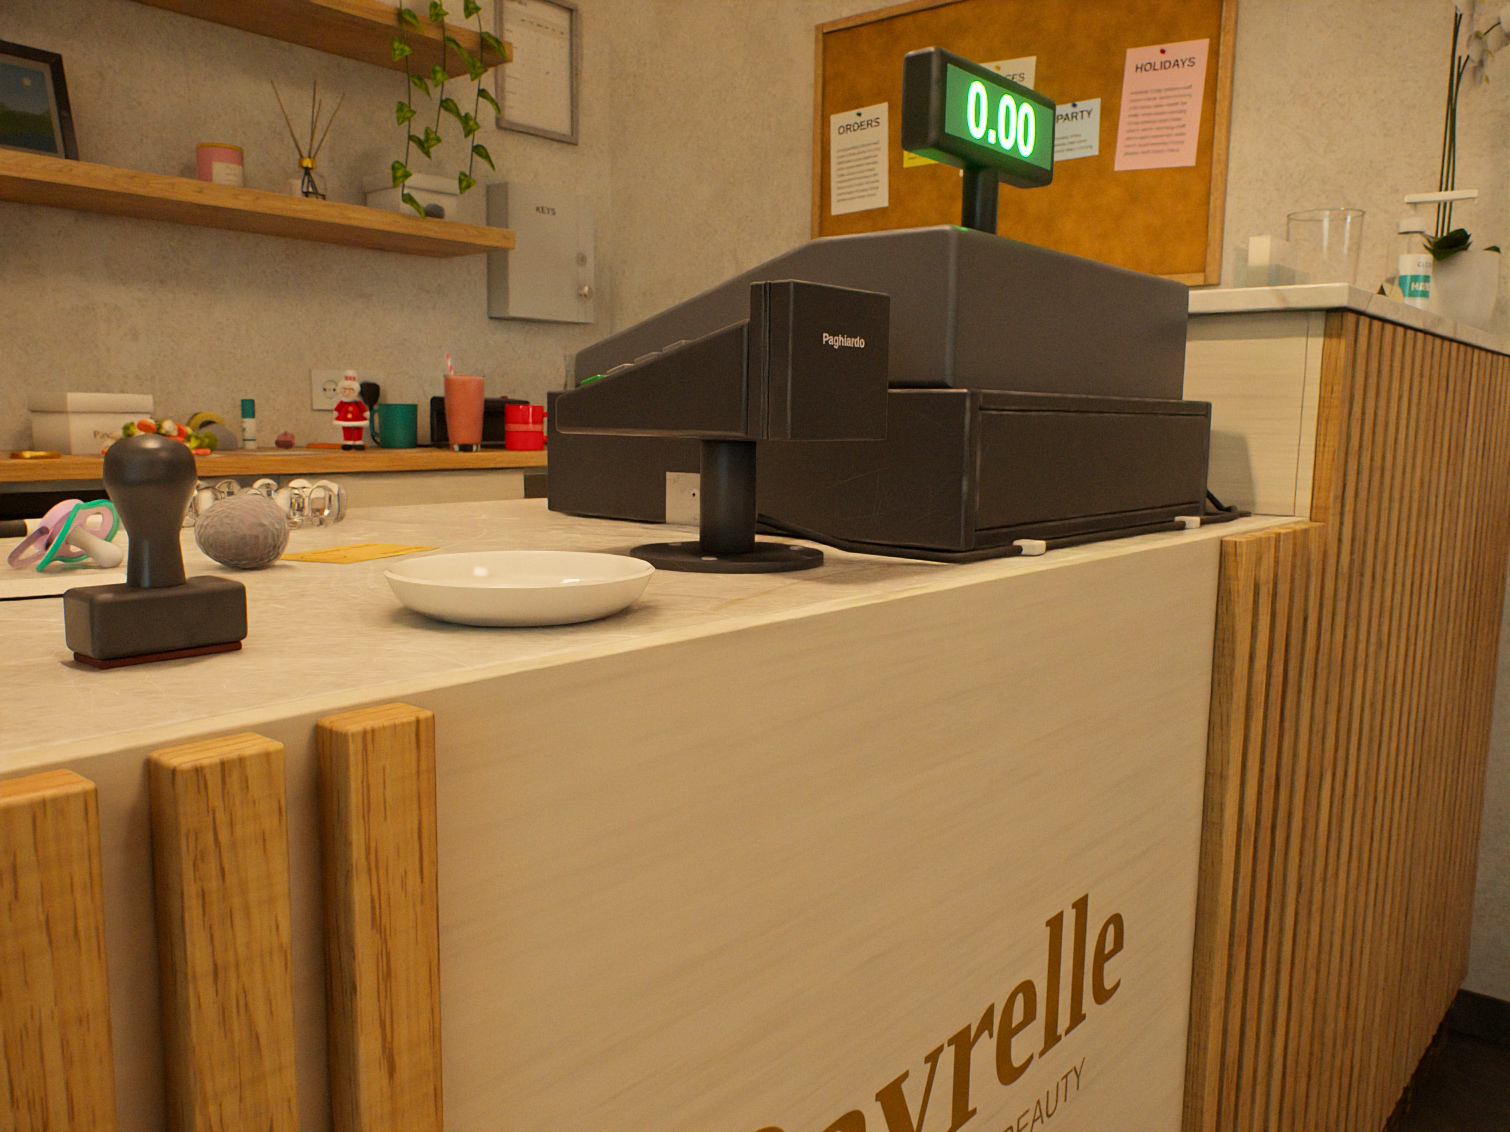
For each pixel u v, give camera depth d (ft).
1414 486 4.177
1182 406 3.159
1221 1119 3.156
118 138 7.022
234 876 0.970
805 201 8.685
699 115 9.264
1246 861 3.088
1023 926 2.244
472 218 8.961
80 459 5.831
